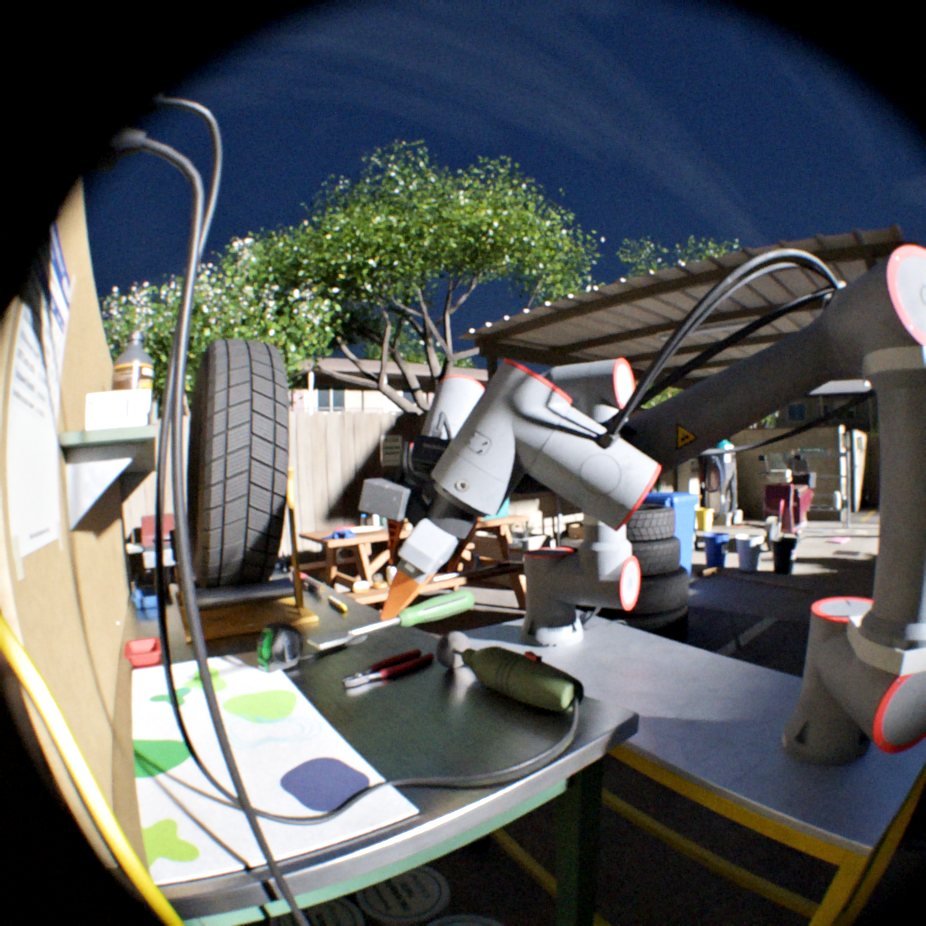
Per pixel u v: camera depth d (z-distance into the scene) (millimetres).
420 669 734
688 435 541
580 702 572
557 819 579
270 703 573
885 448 413
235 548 855
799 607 3548
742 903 915
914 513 380
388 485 491
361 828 343
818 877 918
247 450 818
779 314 472
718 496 8750
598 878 1138
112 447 444
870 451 10507
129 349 647
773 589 4169
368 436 4722
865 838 350
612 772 1733
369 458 4741
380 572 4856
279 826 326
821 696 541
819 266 413
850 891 335
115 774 331
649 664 981
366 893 758
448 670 731
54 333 291
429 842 362
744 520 9260
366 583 3160
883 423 413
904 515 390
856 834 363
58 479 358
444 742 514
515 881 1146
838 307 462
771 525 5771
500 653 645
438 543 481
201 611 867
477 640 1190
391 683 678
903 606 390
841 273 3181
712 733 673
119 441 428
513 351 5766
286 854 291
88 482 422
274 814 317
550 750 473
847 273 3113
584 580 1071
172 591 1182
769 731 646
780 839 442
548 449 460
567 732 508
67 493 401
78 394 463
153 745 407
